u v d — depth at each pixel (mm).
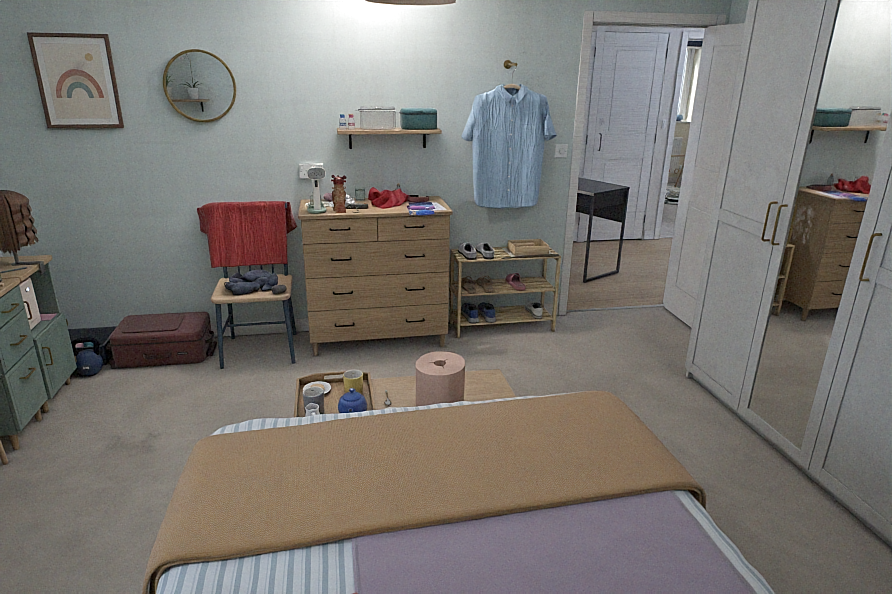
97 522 2427
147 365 3655
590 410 2058
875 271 2298
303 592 1374
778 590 2153
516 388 3475
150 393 3372
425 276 3728
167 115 3543
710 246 3294
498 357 3840
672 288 4528
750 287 3005
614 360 3821
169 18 3371
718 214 3210
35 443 2920
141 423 3092
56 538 2344
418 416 2014
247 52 3503
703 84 4022
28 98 3382
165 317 3827
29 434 2990
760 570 2238
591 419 2007
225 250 3774
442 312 3837
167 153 3616
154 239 3779
